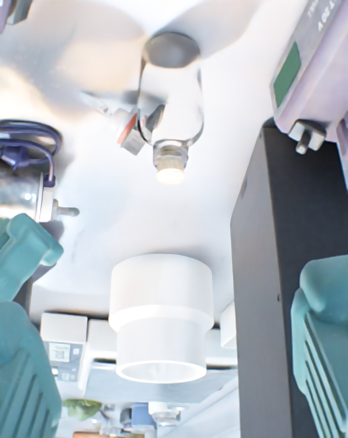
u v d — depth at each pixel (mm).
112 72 346
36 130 387
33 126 387
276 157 371
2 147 414
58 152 421
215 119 388
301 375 104
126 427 1379
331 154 377
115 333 733
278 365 312
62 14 302
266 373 339
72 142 411
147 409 1300
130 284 567
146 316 550
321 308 92
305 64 283
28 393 97
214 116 385
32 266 287
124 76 349
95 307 718
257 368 365
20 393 91
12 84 352
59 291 671
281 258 329
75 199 482
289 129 322
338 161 375
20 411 91
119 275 587
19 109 375
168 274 563
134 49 328
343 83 285
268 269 351
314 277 97
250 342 393
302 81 293
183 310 551
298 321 100
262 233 373
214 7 299
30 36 316
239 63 339
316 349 89
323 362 85
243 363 413
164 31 315
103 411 1446
